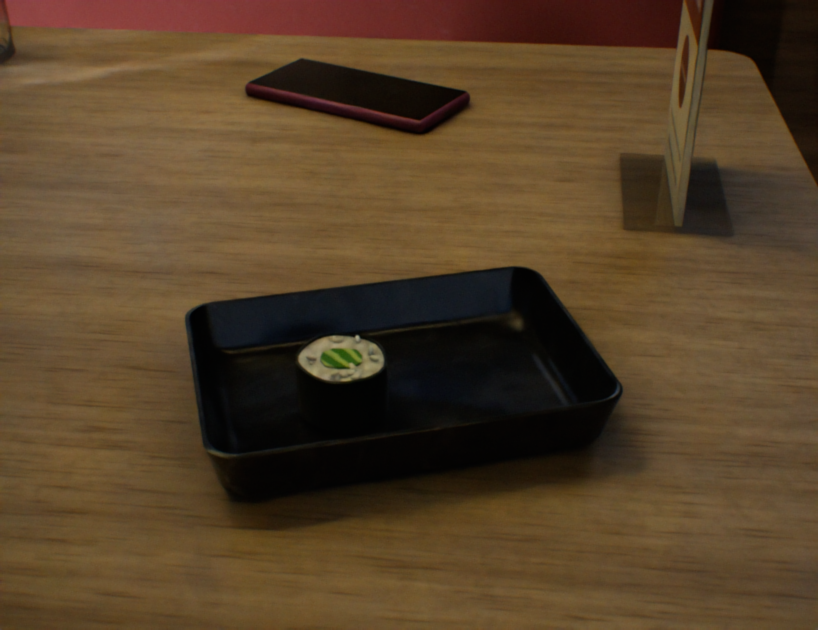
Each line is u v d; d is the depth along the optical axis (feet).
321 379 1.456
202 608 1.235
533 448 1.446
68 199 2.154
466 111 2.572
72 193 2.178
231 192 2.184
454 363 1.647
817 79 4.600
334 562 1.298
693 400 1.581
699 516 1.369
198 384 1.450
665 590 1.261
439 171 2.275
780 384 1.616
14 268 1.913
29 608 1.234
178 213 2.102
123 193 2.178
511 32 4.373
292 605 1.239
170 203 2.139
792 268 1.921
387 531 1.344
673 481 1.427
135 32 3.096
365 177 2.248
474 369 1.633
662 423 1.534
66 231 2.035
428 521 1.360
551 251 1.973
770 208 2.128
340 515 1.369
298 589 1.261
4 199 2.153
